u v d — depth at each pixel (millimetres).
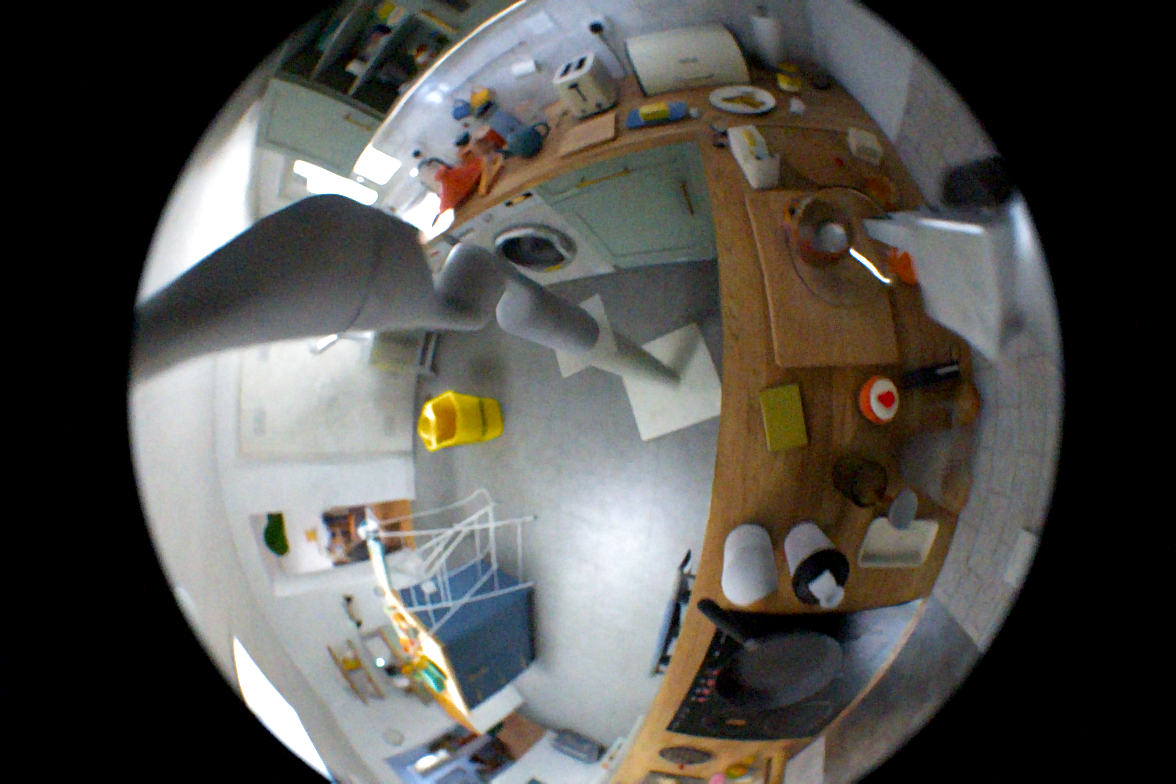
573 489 1593
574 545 1558
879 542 251
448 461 2222
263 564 763
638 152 627
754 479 394
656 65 416
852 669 178
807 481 349
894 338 265
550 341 460
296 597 939
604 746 1171
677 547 1272
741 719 265
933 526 179
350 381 1918
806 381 366
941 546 155
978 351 136
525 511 1756
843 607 258
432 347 2287
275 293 51
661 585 1280
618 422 1496
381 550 1249
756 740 206
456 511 2143
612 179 766
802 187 357
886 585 217
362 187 1113
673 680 386
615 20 318
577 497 1576
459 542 2119
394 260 123
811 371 362
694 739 297
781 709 227
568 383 1667
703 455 1269
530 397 1800
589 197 873
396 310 149
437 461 2318
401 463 2431
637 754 346
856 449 310
